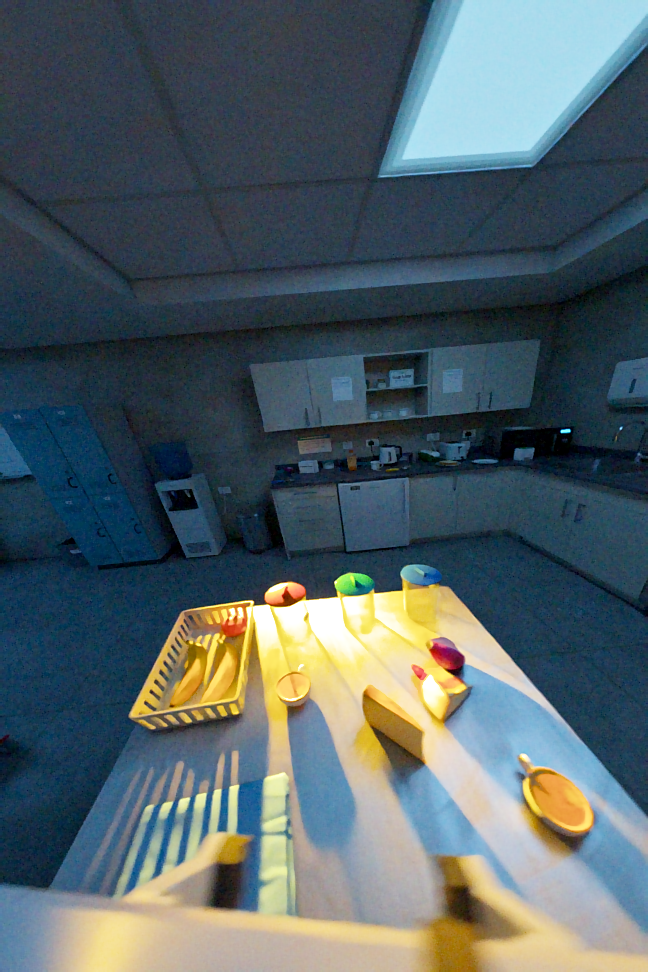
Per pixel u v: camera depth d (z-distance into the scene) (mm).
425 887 322
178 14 570
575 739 445
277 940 62
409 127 842
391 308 2026
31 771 1058
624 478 1564
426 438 2651
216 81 687
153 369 2266
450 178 1051
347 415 2209
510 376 2161
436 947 60
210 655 667
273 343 2240
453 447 2358
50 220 1066
